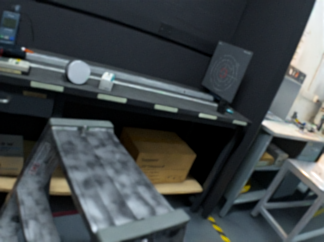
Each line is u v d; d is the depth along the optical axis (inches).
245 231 63.61
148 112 42.06
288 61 46.79
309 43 84.38
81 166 20.18
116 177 20.72
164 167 55.19
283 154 71.38
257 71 57.45
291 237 56.05
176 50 61.06
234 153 60.51
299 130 71.65
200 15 59.00
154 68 60.86
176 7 55.25
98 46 51.91
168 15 55.44
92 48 51.51
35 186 25.81
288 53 46.93
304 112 106.34
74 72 33.14
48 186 39.65
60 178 45.64
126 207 17.65
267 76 54.58
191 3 56.32
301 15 44.44
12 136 43.89
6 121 49.73
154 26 54.58
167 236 17.23
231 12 62.42
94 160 21.80
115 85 41.09
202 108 48.66
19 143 42.95
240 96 61.50
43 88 30.62
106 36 51.60
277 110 74.16
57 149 21.26
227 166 61.88
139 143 53.19
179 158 56.17
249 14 61.60
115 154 24.20
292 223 74.85
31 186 25.46
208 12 59.52
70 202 51.34
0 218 24.64
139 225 15.46
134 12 50.91
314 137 72.19
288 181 75.83
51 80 31.82
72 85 33.12
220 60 60.03
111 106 38.34
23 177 24.25
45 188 39.56
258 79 56.91
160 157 53.02
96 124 27.21
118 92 37.98
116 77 46.29
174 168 57.05
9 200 24.40
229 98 55.59
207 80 63.56
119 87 40.83
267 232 66.04
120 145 26.32
